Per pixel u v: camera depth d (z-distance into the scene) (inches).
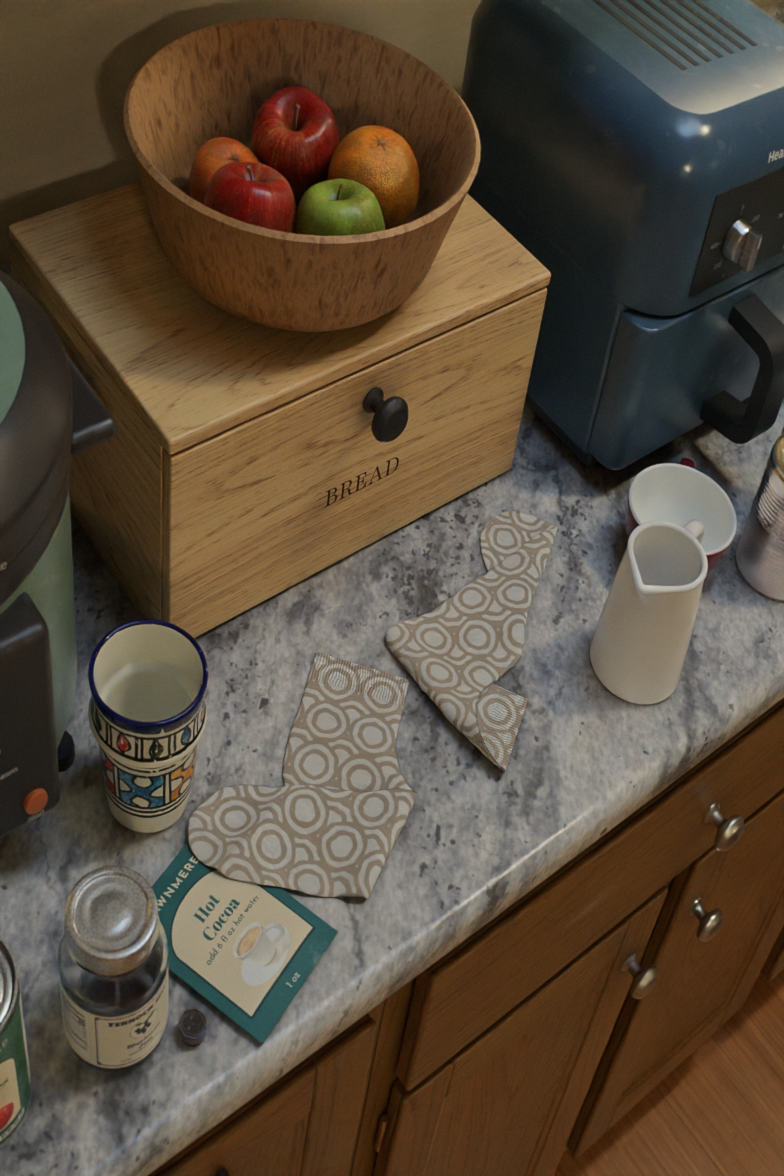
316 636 44.67
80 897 32.83
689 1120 75.72
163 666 38.82
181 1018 35.49
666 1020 64.79
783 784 54.19
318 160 43.06
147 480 40.21
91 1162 33.30
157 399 39.08
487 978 43.53
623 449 49.27
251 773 41.05
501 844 40.69
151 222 44.26
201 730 37.62
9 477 31.77
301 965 37.13
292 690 43.18
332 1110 40.99
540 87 46.40
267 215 40.01
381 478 45.59
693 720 44.60
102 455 42.56
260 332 41.54
